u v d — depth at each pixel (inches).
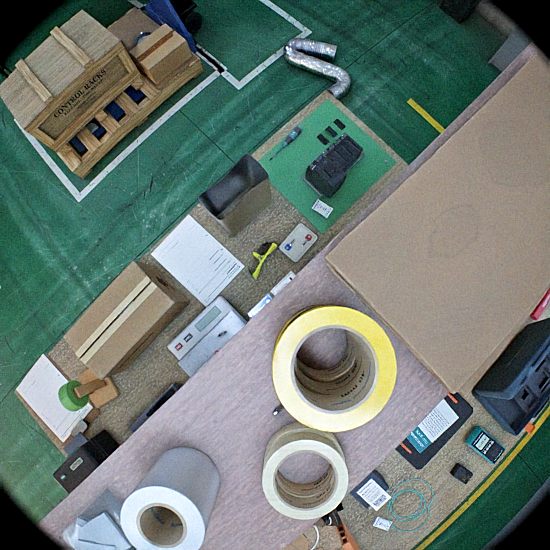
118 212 80.23
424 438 44.12
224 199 42.09
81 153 81.91
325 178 40.11
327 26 85.00
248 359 16.39
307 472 15.83
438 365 14.91
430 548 71.50
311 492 14.90
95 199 80.63
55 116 65.96
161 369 43.37
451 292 15.22
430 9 85.79
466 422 44.58
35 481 73.69
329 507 13.88
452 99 82.64
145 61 71.90
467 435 44.39
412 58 83.90
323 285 16.72
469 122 16.05
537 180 15.74
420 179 15.76
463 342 15.00
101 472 15.86
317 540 42.89
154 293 37.44
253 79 83.41
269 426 16.07
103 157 81.70
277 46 84.39
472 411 44.61
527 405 43.53
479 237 15.47
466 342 14.99
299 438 14.39
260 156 46.06
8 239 79.90
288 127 46.46
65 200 80.71
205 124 82.25
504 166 15.82
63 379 43.03
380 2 85.94
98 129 79.01
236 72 83.67
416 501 43.54
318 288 16.70
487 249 15.41
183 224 45.13
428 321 15.11
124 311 37.13
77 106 68.72
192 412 16.16
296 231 44.88
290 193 45.44
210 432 16.06
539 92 16.28
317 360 16.36
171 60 74.50
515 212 15.58
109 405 42.92
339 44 84.37
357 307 16.60
